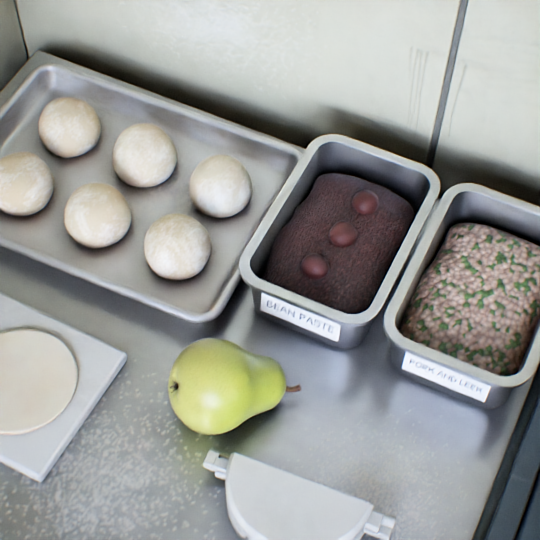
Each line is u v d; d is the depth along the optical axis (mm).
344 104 976
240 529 779
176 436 839
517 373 842
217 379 788
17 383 847
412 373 858
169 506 806
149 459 827
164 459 828
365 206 904
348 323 826
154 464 825
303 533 757
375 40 899
